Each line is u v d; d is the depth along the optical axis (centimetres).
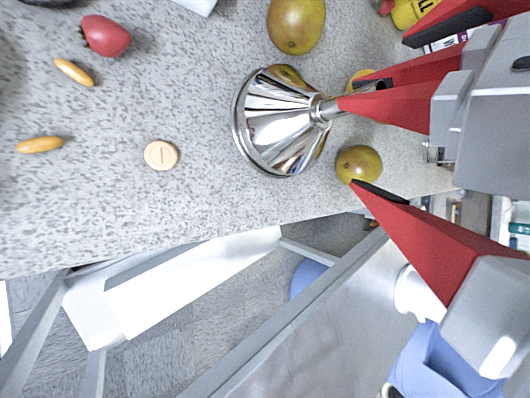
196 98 19.6
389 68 15.7
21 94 13.4
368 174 27.2
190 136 19.5
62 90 14.5
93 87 15.4
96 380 65.0
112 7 15.8
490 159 9.5
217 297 119.1
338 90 31.5
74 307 72.5
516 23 9.3
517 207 158.8
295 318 33.8
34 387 78.4
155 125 17.8
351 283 39.9
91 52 15.2
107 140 16.0
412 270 53.9
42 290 78.2
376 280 45.4
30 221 13.9
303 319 33.2
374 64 36.7
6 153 13.2
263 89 20.0
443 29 8.2
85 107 15.2
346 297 39.2
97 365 70.2
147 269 77.0
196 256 86.0
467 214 182.8
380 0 34.7
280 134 20.1
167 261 79.7
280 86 19.9
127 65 16.5
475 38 11.9
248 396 27.4
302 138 20.3
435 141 12.2
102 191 16.0
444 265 5.8
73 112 14.8
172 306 81.7
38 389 79.1
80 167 15.2
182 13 18.6
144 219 17.7
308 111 19.1
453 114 10.5
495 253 5.3
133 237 17.3
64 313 82.1
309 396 34.6
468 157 10.0
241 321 129.2
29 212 13.9
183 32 18.7
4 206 13.2
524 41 8.4
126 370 95.3
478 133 9.0
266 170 23.7
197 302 112.6
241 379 26.9
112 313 78.9
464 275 5.2
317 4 19.5
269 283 140.3
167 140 18.4
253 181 23.7
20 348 43.0
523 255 5.8
